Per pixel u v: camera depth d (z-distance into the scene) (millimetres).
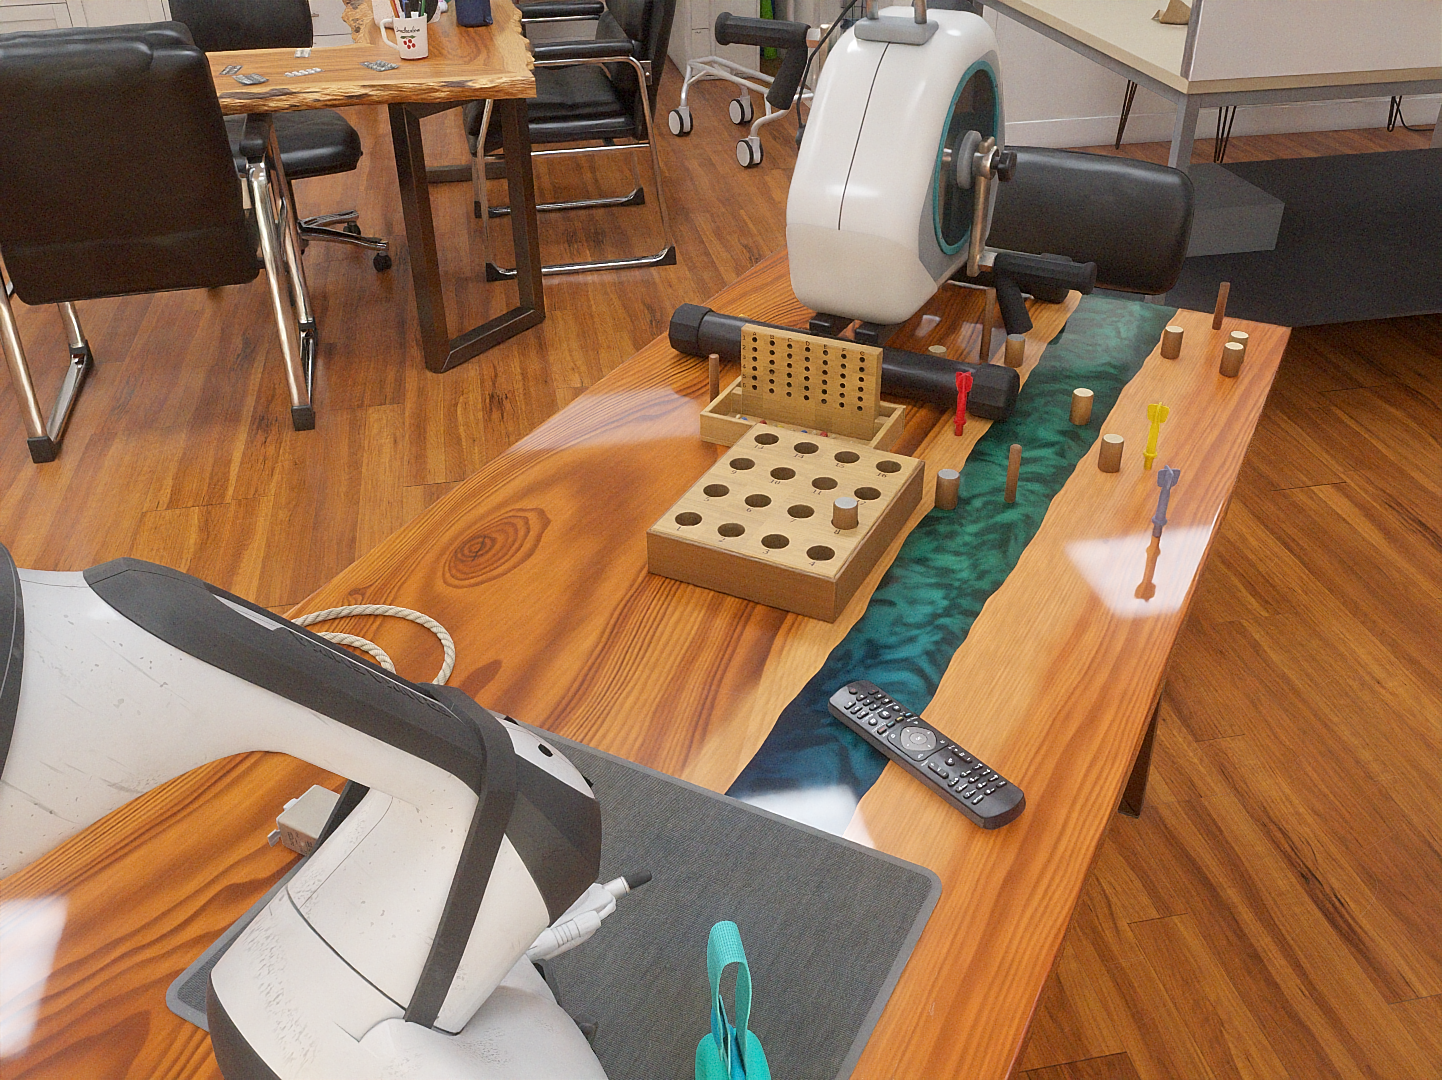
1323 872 1970
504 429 3203
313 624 1255
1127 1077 1681
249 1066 495
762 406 1579
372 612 1262
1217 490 1447
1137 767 2018
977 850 999
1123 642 1217
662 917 944
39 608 386
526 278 3665
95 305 3904
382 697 472
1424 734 2228
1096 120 5113
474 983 524
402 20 3157
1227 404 1622
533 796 521
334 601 1287
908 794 1051
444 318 3411
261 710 431
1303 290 3304
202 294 3965
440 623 1254
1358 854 1999
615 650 1215
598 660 1203
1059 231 2351
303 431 3207
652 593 1292
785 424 1576
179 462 3083
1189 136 2780
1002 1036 860
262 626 439
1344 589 2592
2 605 368
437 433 3189
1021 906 952
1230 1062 1697
